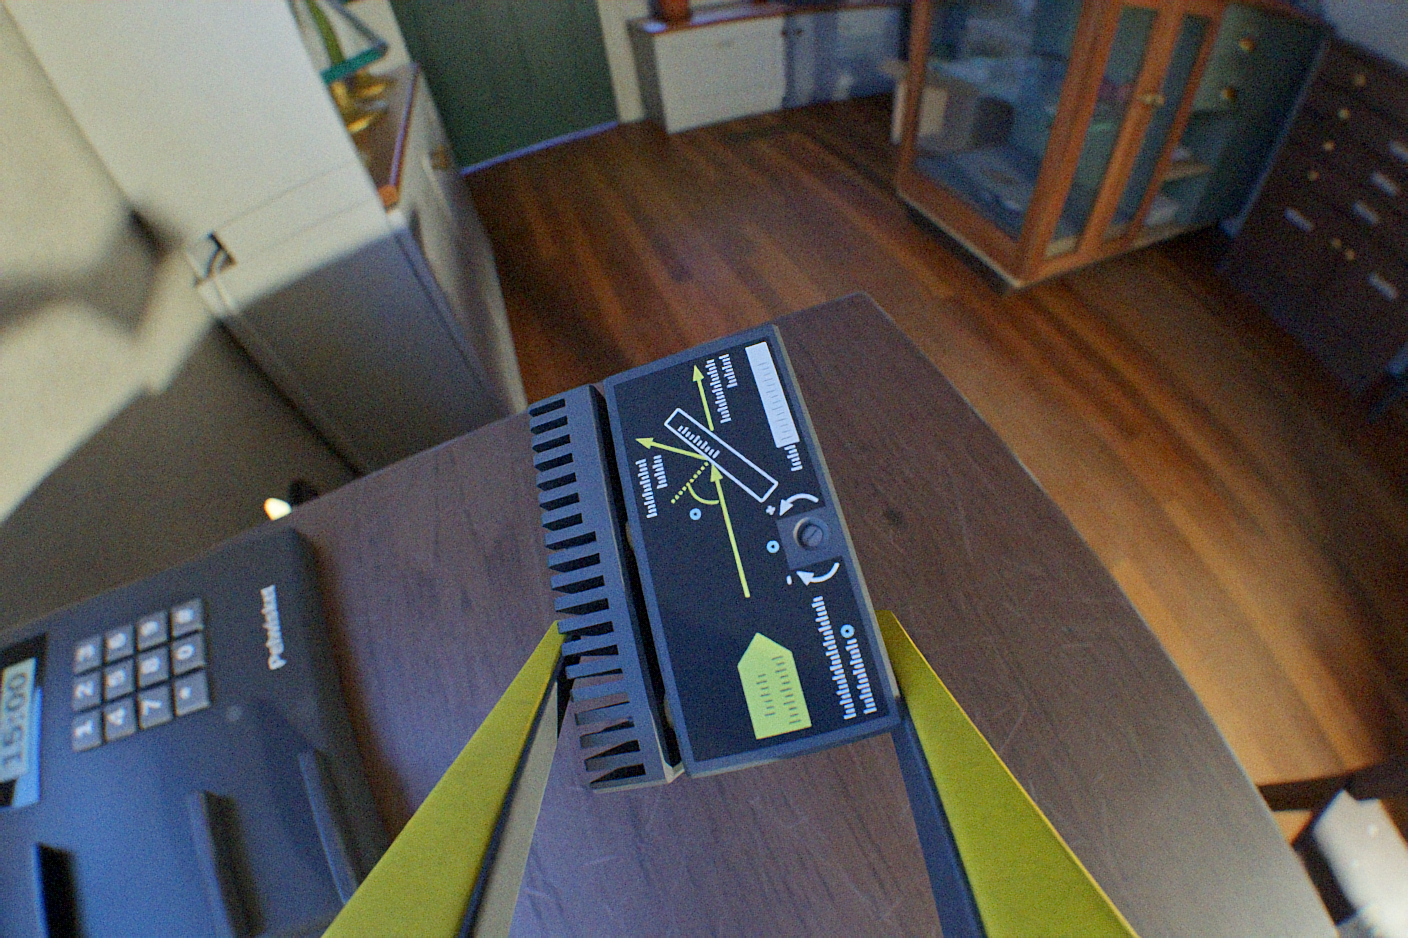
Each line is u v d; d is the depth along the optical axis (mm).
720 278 1545
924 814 65
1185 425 1118
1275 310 1313
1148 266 1492
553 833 168
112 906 96
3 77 209
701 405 100
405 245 636
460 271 970
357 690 201
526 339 1464
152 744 143
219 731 158
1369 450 1001
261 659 184
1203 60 870
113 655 158
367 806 165
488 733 75
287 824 144
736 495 93
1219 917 118
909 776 72
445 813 61
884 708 77
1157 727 166
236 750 156
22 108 241
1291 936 103
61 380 300
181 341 493
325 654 202
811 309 316
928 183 1451
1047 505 228
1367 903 232
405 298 690
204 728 156
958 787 63
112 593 178
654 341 1408
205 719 159
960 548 221
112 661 158
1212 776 149
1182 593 886
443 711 196
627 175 2008
